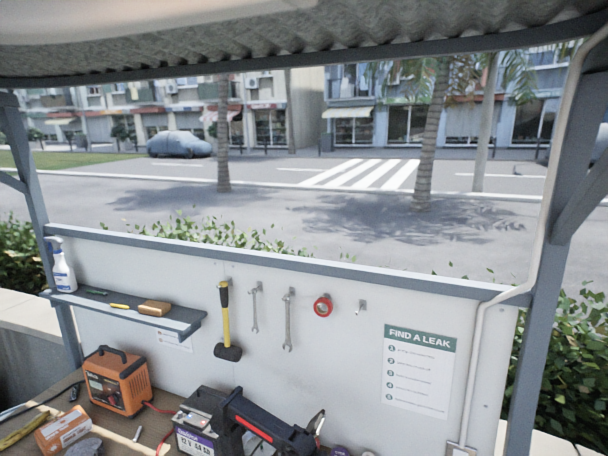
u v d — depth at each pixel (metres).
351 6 0.645
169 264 1.453
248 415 0.974
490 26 0.726
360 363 1.222
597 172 0.622
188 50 0.974
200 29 0.798
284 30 0.812
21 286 3.339
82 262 1.678
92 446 1.401
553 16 0.716
